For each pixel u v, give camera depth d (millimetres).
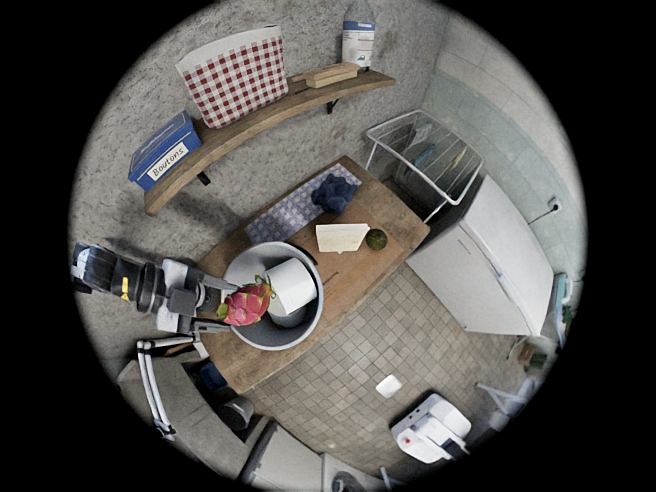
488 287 720
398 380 1079
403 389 1040
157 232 414
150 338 684
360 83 330
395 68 541
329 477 455
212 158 248
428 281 1280
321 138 684
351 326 1275
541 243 652
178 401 443
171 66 142
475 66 431
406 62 529
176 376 585
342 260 674
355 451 778
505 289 571
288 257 524
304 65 356
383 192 796
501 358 999
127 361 494
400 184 1742
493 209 694
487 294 748
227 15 117
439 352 1143
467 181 1065
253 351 547
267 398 1023
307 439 853
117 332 392
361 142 904
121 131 149
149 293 125
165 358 614
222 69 163
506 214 685
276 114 271
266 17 169
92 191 147
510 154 626
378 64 483
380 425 903
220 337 559
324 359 1176
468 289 892
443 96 767
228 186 540
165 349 943
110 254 92
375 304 1335
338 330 1265
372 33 247
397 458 680
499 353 1030
